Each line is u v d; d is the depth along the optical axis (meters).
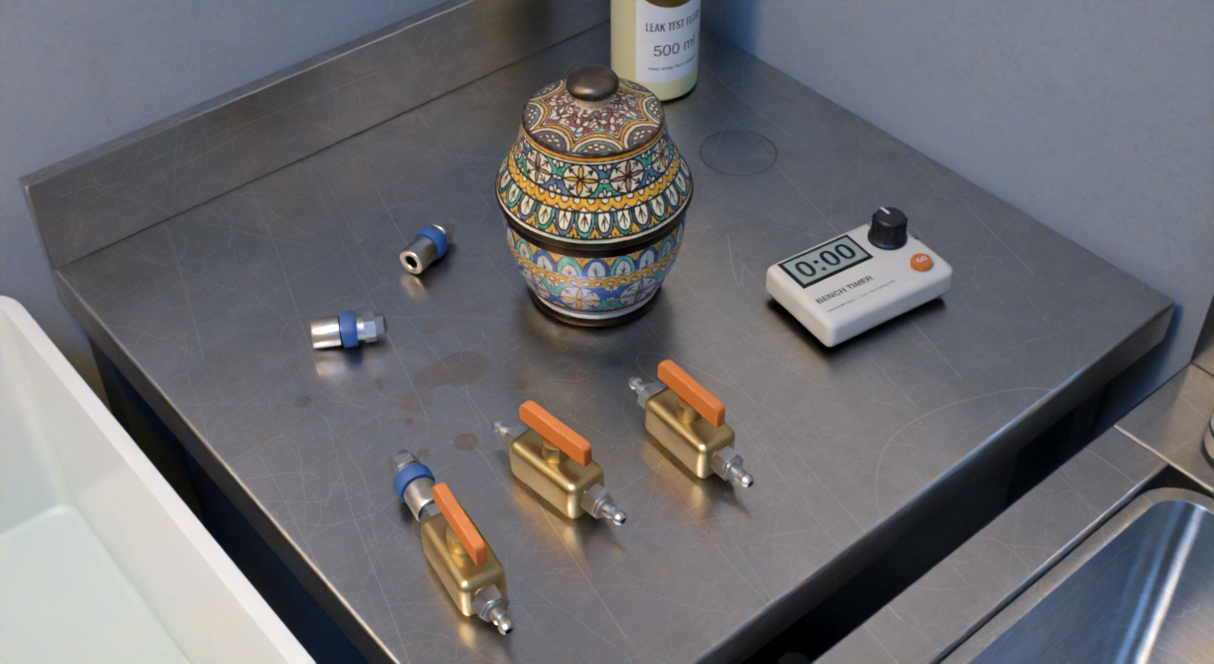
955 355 1.058
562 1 1.350
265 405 1.027
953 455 0.986
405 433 1.005
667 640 0.878
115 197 1.139
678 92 1.297
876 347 1.065
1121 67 1.073
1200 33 1.010
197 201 1.193
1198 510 1.014
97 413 0.994
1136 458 1.037
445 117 1.286
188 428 1.015
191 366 1.056
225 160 1.190
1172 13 1.020
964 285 1.114
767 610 0.896
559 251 1.017
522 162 1.017
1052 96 1.134
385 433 1.006
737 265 1.134
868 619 0.937
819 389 1.033
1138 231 1.126
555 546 0.931
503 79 1.330
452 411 1.021
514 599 0.901
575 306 1.059
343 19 1.234
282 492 0.967
